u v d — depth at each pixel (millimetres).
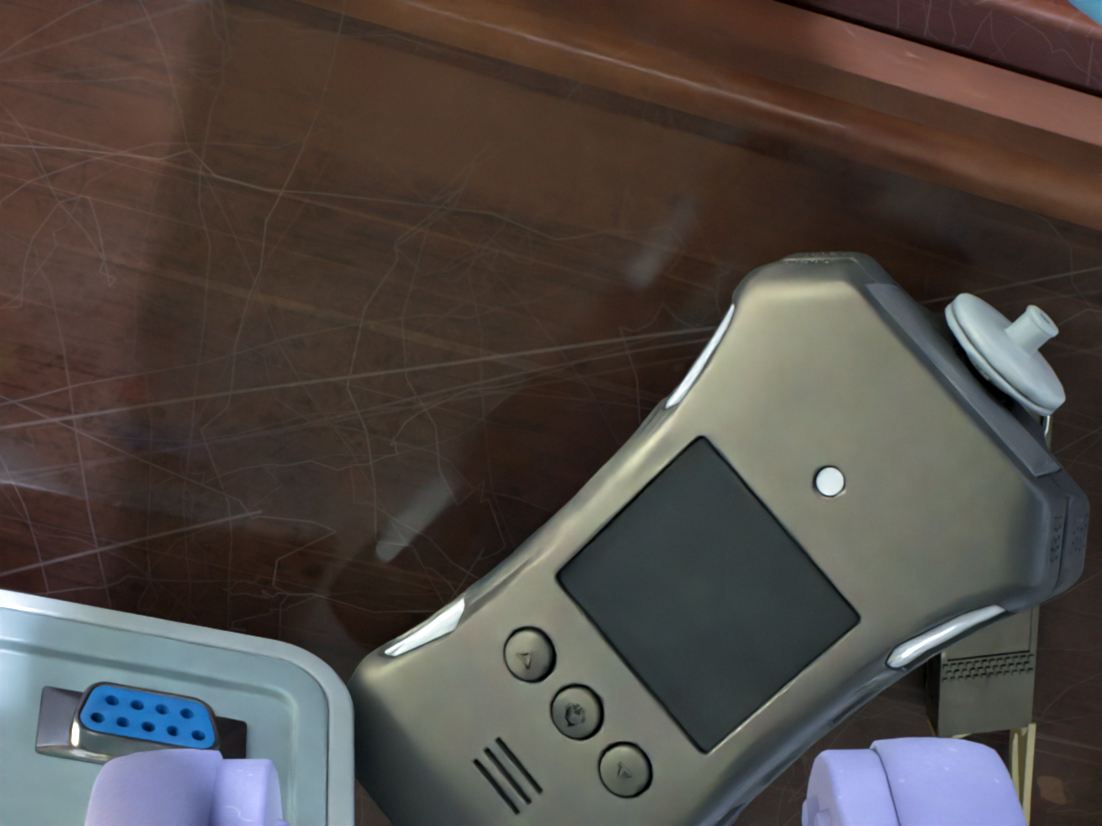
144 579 450
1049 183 410
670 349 423
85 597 452
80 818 401
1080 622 465
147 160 397
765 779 414
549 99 393
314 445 433
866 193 405
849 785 139
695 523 400
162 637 431
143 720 410
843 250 412
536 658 419
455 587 454
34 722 412
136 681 425
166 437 431
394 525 445
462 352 422
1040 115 496
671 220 407
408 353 422
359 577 452
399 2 385
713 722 406
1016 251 413
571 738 421
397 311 416
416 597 455
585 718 416
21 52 384
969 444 374
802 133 400
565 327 420
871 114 403
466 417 430
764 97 399
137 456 433
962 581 380
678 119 396
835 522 387
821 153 400
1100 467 442
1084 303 420
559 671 418
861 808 137
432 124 395
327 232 406
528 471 438
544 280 414
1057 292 419
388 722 438
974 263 414
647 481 403
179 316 415
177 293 413
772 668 398
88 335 417
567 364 424
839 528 387
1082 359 427
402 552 448
